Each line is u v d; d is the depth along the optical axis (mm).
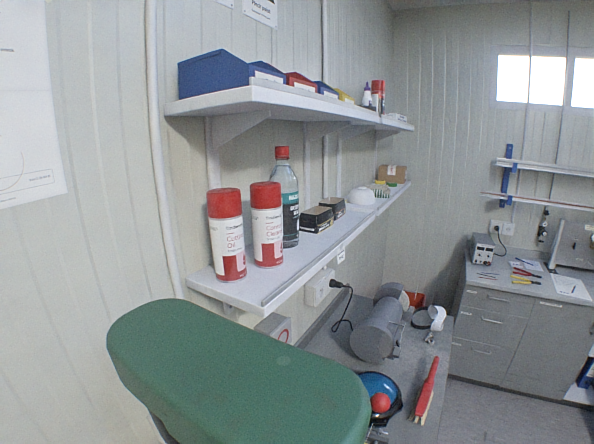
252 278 553
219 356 286
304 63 846
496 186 1788
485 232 1912
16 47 245
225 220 496
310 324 1195
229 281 533
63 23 284
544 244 1696
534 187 1647
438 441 1374
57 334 345
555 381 1373
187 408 220
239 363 278
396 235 2292
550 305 1315
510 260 1736
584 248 1408
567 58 1286
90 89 343
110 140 389
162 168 466
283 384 251
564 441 1190
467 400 1628
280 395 238
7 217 276
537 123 1527
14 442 280
